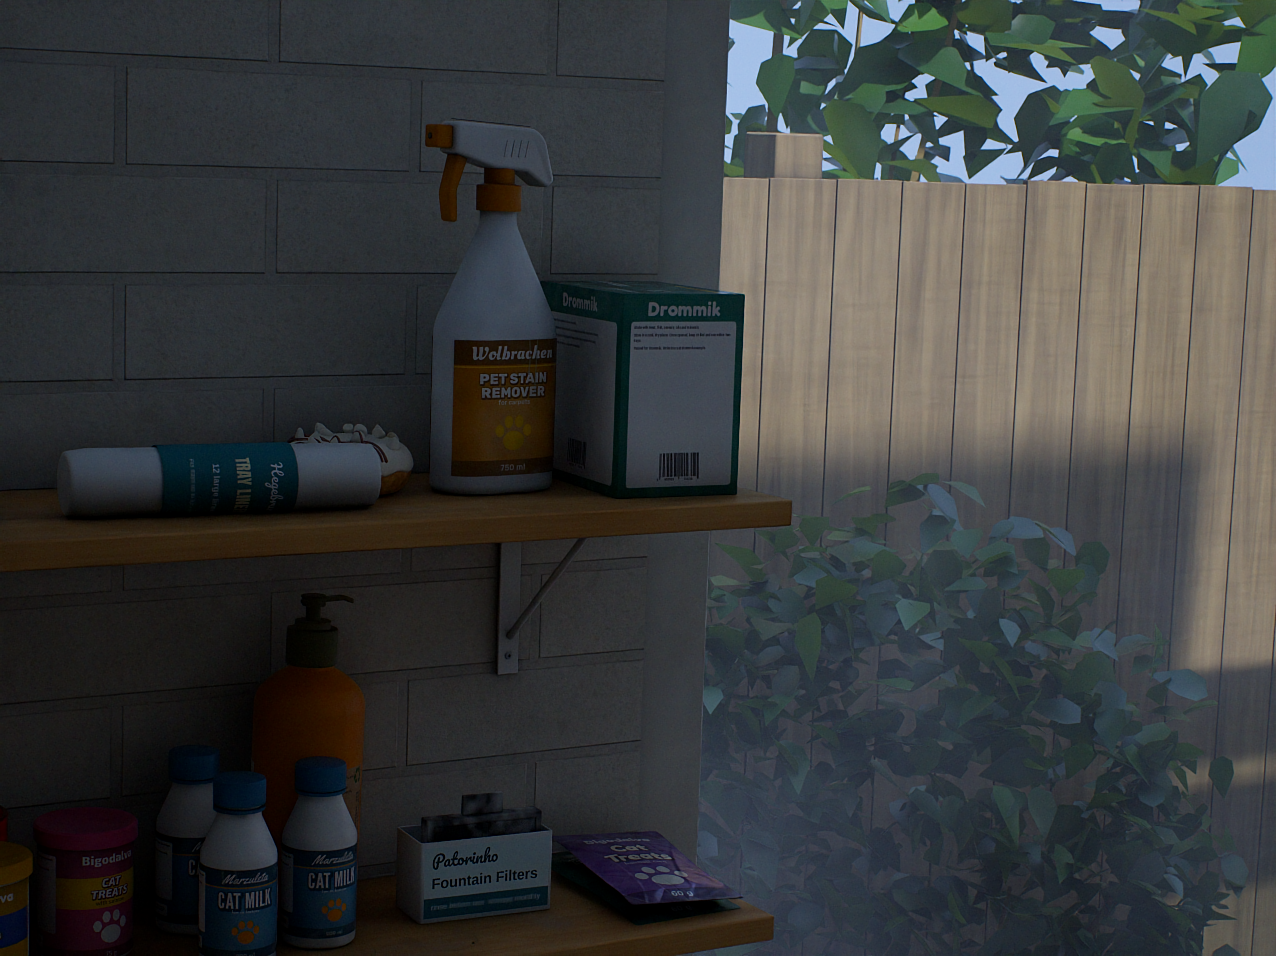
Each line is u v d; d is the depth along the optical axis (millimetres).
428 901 1783
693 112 1967
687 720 2043
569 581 1949
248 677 1819
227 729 1816
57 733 1750
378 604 1866
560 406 1847
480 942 1749
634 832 1963
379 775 1886
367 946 1732
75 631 1747
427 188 1840
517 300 1753
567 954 1744
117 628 1762
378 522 1624
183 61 1731
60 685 1746
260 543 1582
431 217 1845
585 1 1886
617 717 1989
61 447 1723
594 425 1795
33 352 1704
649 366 1763
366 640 1865
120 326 1733
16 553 1501
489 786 1937
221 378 1777
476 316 1736
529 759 1952
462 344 1735
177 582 1781
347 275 1816
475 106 1851
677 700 2036
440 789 1915
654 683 2022
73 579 1741
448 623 1899
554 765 1965
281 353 1798
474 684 1917
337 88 1793
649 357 1762
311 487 1642
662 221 1966
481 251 1746
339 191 1804
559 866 1906
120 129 1714
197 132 1743
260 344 1789
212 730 1810
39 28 1676
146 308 1741
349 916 1728
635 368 1758
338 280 1813
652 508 1731
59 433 1721
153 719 1786
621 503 1745
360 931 1764
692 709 2044
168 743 1794
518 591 1919
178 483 1600
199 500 1611
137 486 1590
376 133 1813
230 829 1661
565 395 1838
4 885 1577
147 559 1545
